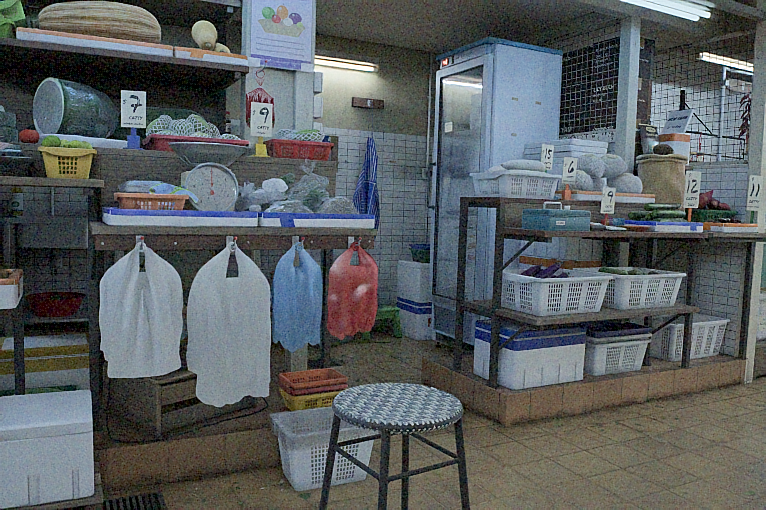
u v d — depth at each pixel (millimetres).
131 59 2255
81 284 3916
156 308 1826
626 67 3540
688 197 3345
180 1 2505
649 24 3656
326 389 2407
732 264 3670
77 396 1877
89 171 1952
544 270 2935
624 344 3173
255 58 2542
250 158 2397
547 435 2705
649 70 3810
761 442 2662
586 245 3606
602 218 3147
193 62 2346
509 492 2145
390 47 4763
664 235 2920
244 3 2553
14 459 1604
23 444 1611
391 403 1677
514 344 2844
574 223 2686
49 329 3640
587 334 3145
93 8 2229
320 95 4539
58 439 1648
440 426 1539
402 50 4812
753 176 3461
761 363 3726
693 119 6420
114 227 1828
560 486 2201
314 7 2647
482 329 3058
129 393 2260
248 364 1996
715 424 2889
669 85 6212
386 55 4753
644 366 3367
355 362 3877
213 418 2365
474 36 4440
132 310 1793
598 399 3049
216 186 2118
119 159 2182
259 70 2564
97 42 2192
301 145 2502
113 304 1798
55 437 1644
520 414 2826
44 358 2291
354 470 2186
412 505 2033
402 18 4067
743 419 2966
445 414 1587
